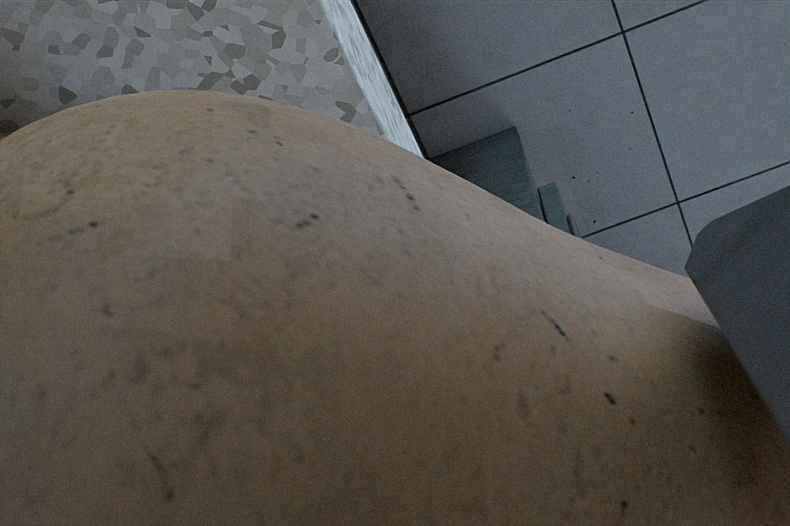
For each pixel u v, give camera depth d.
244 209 0.083
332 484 0.078
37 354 0.077
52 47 0.174
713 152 1.260
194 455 0.076
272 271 0.081
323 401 0.078
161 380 0.076
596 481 0.087
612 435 0.089
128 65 0.177
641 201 1.287
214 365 0.077
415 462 0.080
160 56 0.176
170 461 0.075
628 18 1.162
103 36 0.174
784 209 0.069
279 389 0.078
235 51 0.177
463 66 1.176
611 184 1.271
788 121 1.246
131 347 0.077
